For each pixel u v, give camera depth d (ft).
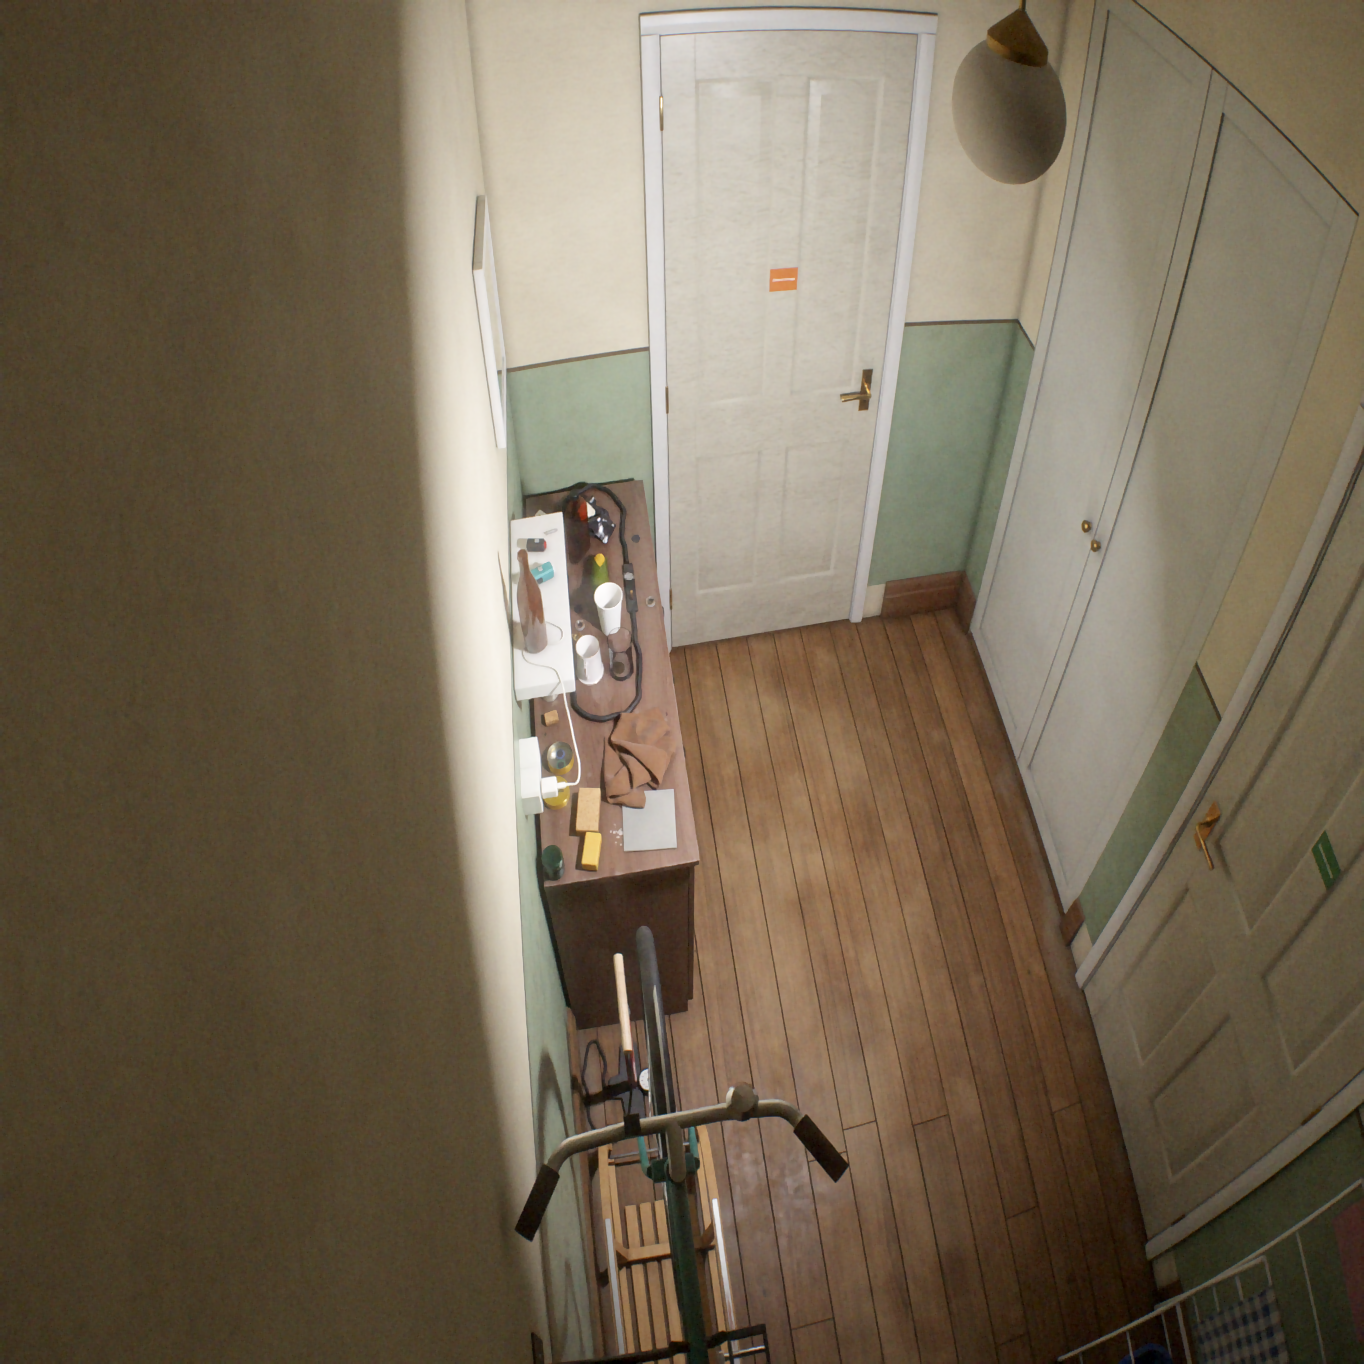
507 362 9.486
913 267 9.451
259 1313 1.234
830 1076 9.470
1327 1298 4.829
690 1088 9.464
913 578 12.615
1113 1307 7.676
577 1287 6.551
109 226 1.099
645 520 10.094
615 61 7.588
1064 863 10.252
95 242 1.056
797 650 12.695
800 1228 8.570
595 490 10.381
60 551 0.970
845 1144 9.060
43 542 0.926
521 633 7.670
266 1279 1.296
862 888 10.704
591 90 7.737
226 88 1.578
